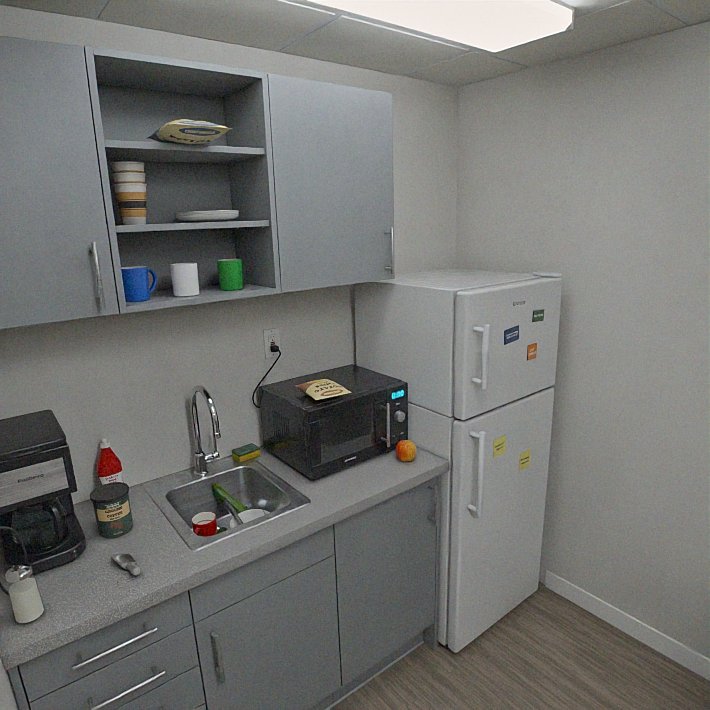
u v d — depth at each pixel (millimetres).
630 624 2172
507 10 1344
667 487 1961
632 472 2064
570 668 2036
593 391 2139
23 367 1510
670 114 1721
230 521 1731
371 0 1264
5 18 1324
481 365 1817
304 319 2102
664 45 1693
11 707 1018
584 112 1953
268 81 1497
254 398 2025
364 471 1841
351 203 1762
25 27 1355
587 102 1936
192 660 1411
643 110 1786
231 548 1422
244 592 1479
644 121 1791
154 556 1393
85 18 1438
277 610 1570
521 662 2077
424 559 1984
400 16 1372
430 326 1858
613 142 1889
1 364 1473
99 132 1251
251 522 1541
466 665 2074
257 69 1783
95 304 1320
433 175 2399
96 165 1261
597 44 1802
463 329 1736
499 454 1994
